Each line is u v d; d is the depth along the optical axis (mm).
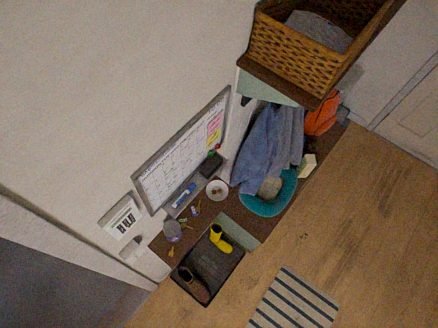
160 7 466
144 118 629
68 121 456
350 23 889
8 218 456
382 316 2087
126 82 511
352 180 2579
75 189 582
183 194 1061
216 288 2133
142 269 1456
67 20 354
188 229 1294
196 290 2034
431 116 2340
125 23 429
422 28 1963
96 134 531
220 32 664
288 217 2404
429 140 2494
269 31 719
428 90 2213
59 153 483
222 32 671
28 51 339
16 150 410
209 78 763
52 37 352
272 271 2204
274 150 1410
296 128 1420
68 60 389
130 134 623
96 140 542
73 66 401
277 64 782
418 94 2283
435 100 2234
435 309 2122
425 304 2135
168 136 778
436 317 2099
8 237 484
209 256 2232
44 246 587
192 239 1274
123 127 587
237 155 1558
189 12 532
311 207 2450
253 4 708
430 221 2429
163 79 597
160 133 731
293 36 682
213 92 838
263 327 2023
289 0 833
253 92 890
